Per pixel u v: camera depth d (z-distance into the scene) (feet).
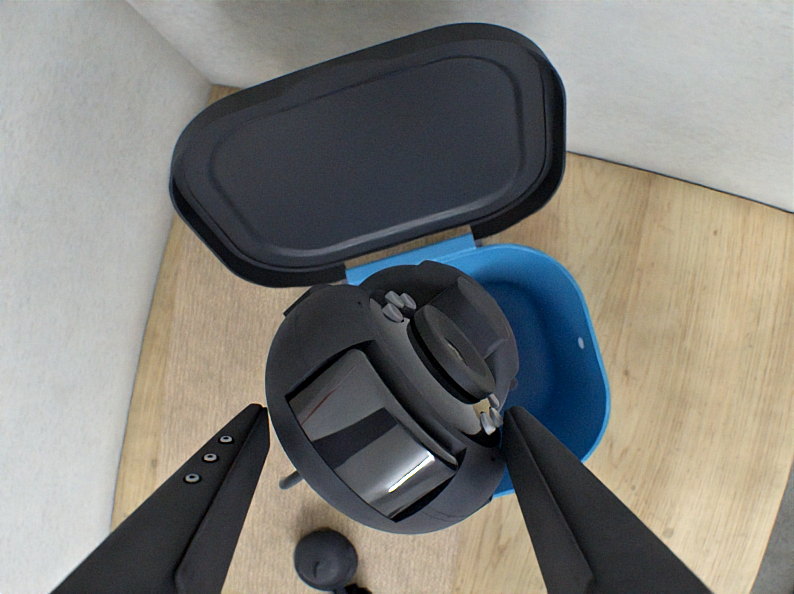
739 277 1.940
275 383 0.413
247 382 2.091
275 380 0.414
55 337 1.639
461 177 1.245
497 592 1.953
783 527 4.509
